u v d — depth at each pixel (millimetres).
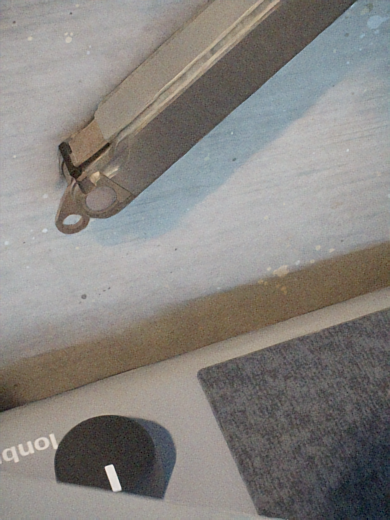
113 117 317
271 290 401
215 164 355
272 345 372
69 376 398
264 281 397
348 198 383
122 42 316
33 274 361
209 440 354
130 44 317
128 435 338
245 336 381
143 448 335
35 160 333
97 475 330
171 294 387
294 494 338
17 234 349
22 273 360
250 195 368
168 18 315
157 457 337
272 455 347
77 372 398
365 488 337
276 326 383
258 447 349
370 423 351
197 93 310
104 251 364
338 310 384
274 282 398
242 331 410
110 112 319
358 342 369
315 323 380
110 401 366
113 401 366
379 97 358
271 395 360
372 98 357
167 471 348
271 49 308
